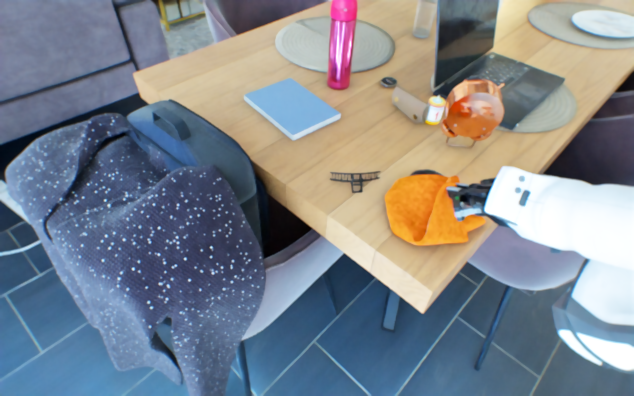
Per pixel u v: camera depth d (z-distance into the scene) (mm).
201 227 641
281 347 1349
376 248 712
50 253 776
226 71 1115
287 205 860
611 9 1502
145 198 644
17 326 1371
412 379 1298
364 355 1343
